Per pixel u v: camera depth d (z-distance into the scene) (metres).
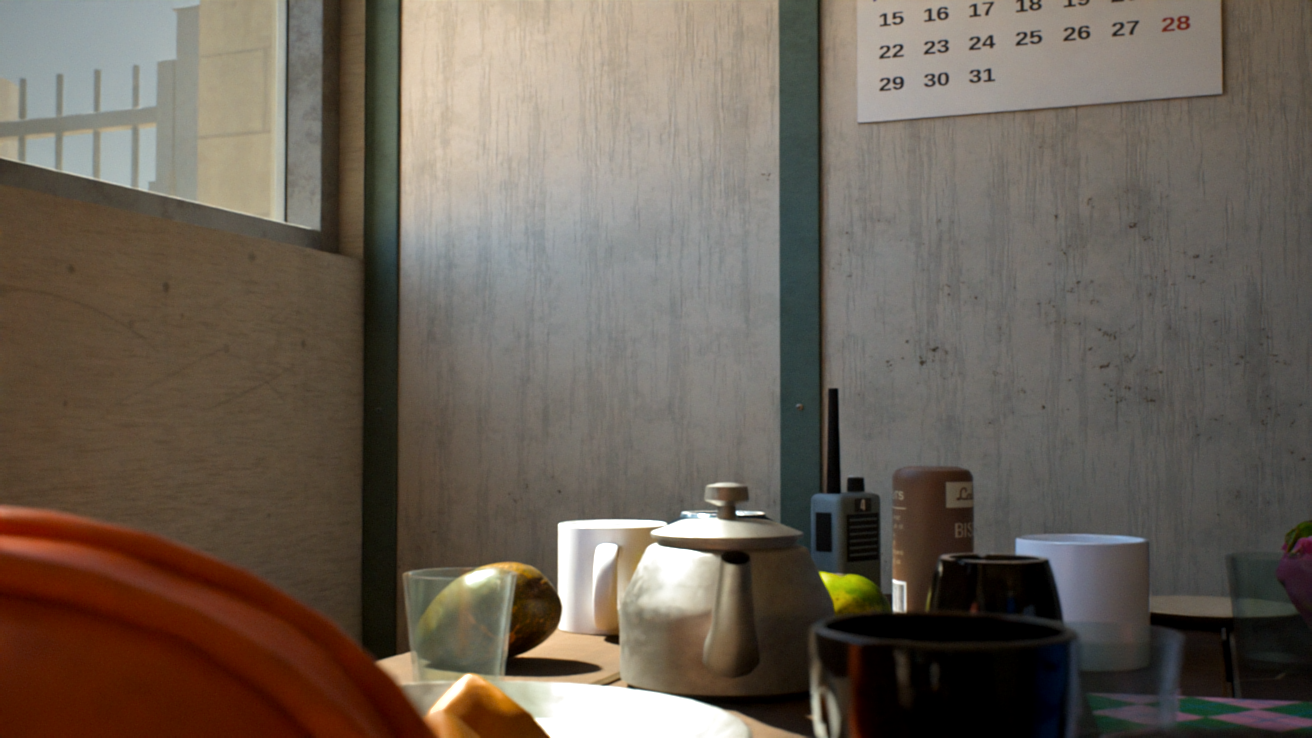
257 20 2.944
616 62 1.454
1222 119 1.244
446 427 1.509
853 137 1.362
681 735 0.667
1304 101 1.221
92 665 0.288
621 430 1.437
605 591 0.998
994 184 1.312
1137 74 1.267
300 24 1.546
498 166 1.498
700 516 1.106
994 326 1.308
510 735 0.628
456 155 1.517
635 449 1.431
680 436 1.414
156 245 1.242
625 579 1.038
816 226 1.366
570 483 1.455
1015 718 0.398
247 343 1.359
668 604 0.784
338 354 1.501
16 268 1.096
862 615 0.466
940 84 1.330
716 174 1.410
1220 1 1.244
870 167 1.355
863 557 1.180
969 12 1.322
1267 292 1.226
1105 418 1.270
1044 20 1.298
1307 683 0.837
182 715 0.290
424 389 1.520
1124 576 0.882
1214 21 1.245
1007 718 0.397
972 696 0.396
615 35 1.455
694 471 1.407
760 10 1.400
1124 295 1.268
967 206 1.320
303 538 1.438
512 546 1.476
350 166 1.558
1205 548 1.236
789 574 0.791
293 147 1.544
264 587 0.346
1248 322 1.230
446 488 1.506
